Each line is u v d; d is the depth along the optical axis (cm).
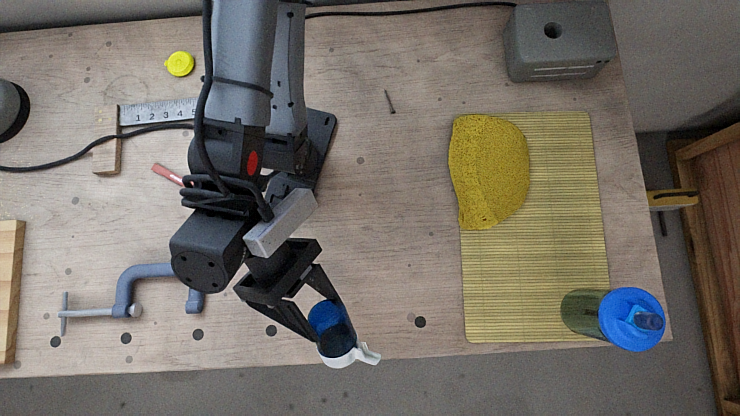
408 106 70.0
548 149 67.5
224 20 36.5
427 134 68.9
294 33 46.3
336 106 70.3
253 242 39.2
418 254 65.2
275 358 62.7
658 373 144.2
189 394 146.9
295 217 42.6
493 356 146.8
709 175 147.3
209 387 147.2
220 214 41.3
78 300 65.1
